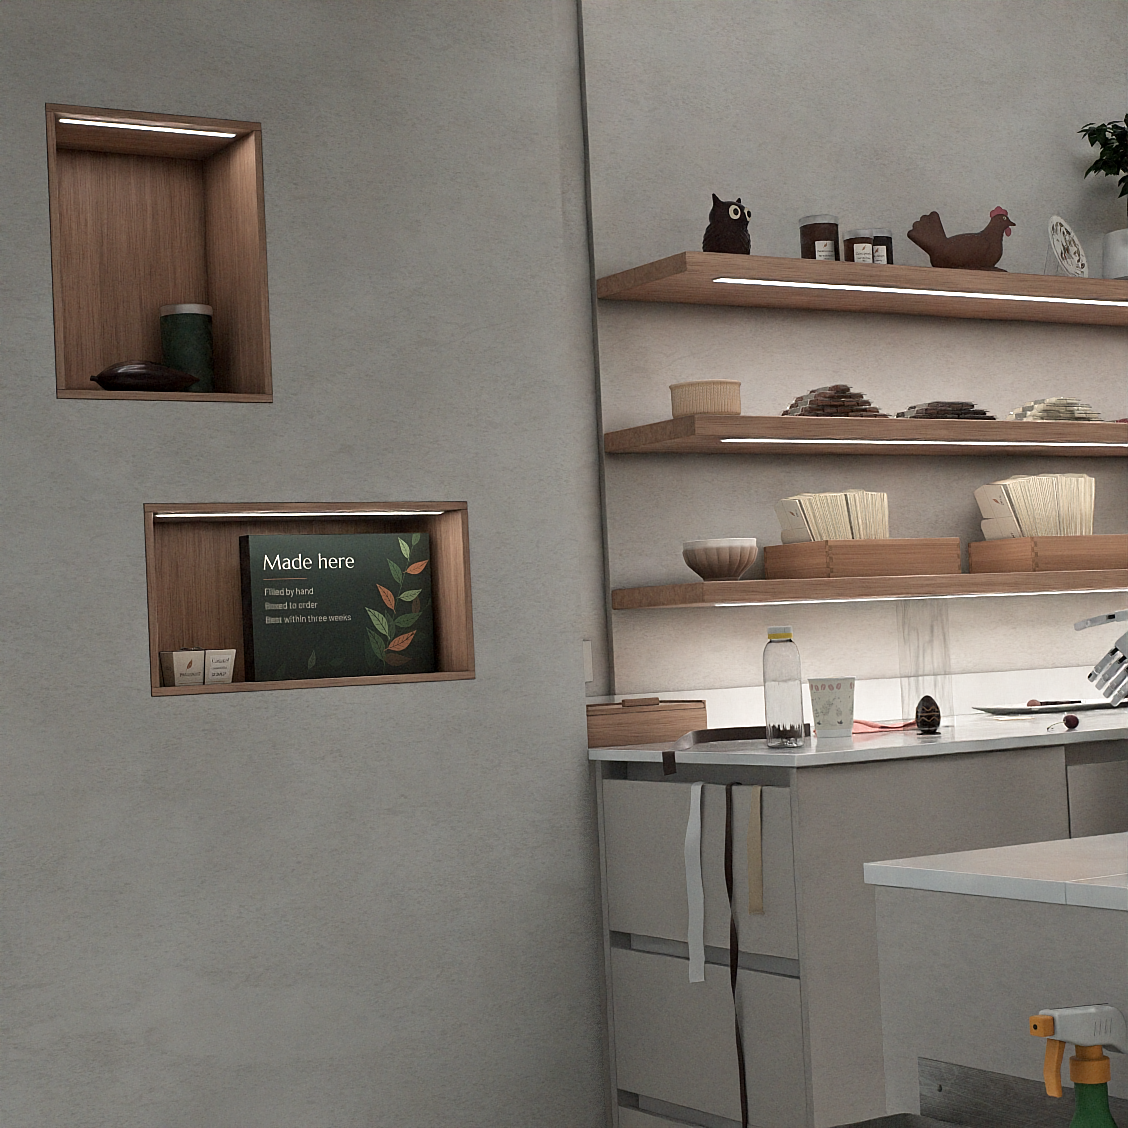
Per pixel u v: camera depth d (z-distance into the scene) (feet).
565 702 13.008
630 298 14.272
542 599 12.966
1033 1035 5.808
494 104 12.994
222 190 12.558
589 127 14.284
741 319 14.842
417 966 12.389
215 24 12.078
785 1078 11.518
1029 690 15.968
